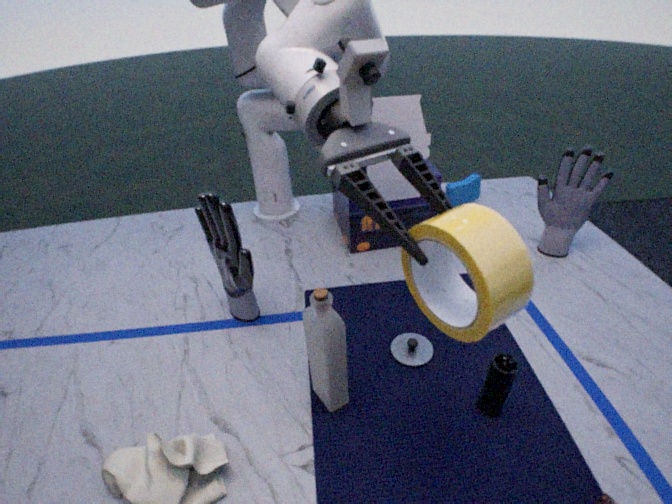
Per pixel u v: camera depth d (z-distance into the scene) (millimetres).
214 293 731
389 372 561
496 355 456
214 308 695
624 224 2231
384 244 828
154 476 395
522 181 1110
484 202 1003
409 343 576
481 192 1054
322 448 467
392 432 482
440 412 502
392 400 522
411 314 661
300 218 964
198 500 404
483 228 264
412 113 678
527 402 506
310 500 417
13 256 874
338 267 786
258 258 824
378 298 699
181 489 401
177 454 428
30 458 452
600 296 679
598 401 499
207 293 732
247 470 448
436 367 565
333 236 887
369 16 370
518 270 260
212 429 494
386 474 437
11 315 691
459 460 446
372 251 830
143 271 800
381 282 737
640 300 663
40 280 786
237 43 690
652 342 578
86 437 482
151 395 540
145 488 397
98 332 650
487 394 473
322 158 329
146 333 646
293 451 467
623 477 409
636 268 743
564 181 701
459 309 323
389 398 524
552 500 396
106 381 561
